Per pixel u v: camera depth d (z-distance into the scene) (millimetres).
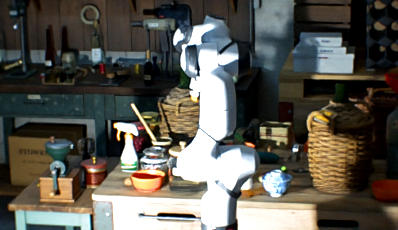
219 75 3154
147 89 5581
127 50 6166
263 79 6107
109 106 5686
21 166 6021
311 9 5458
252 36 6015
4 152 6514
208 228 3277
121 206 3784
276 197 3731
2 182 6113
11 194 5935
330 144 3696
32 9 6205
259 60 6083
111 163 4462
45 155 5969
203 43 3240
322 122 3692
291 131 4386
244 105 5554
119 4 6104
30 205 3938
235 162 3226
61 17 6186
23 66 6011
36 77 5895
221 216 3263
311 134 3753
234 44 3234
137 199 3764
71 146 3959
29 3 6199
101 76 5887
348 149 3684
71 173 4001
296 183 3884
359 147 3700
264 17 6015
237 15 5999
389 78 3765
